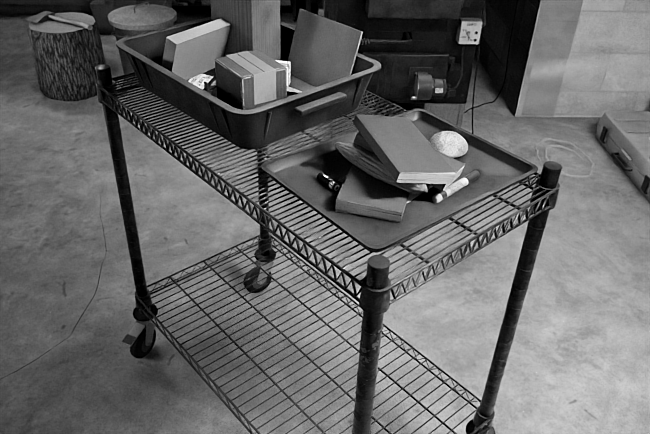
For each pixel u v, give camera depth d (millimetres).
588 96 3292
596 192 2763
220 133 1265
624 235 2511
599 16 3055
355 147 1119
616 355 1992
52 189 2666
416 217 1062
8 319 2047
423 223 1048
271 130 1229
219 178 1156
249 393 1833
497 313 2131
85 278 2217
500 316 2120
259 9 1410
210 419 1758
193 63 1426
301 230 2480
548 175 1142
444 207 1088
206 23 1428
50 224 2467
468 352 1985
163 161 2875
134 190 2676
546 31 3085
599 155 3030
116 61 3804
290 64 1520
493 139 3132
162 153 2933
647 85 3270
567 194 2743
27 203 2578
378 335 976
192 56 1406
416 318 2101
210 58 1472
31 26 3212
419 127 1327
